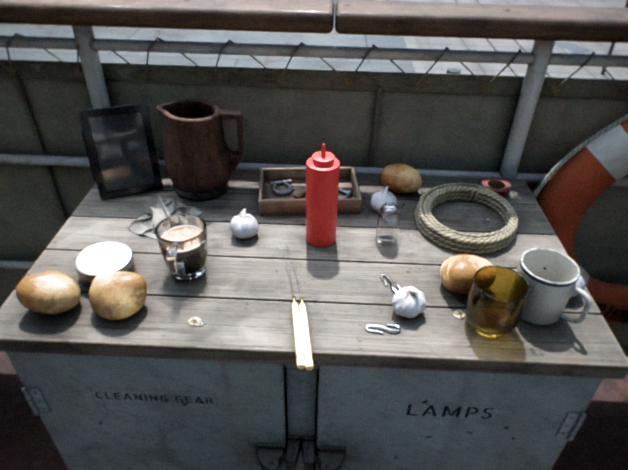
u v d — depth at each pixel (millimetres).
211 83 1071
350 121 1119
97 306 725
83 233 922
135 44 1002
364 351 712
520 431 823
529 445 846
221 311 770
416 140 1139
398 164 1027
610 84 1038
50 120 1146
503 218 976
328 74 1049
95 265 798
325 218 864
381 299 798
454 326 754
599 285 1215
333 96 1082
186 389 791
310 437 886
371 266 862
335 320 759
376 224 963
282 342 723
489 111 1090
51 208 1294
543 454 860
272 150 1179
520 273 742
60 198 1268
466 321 763
